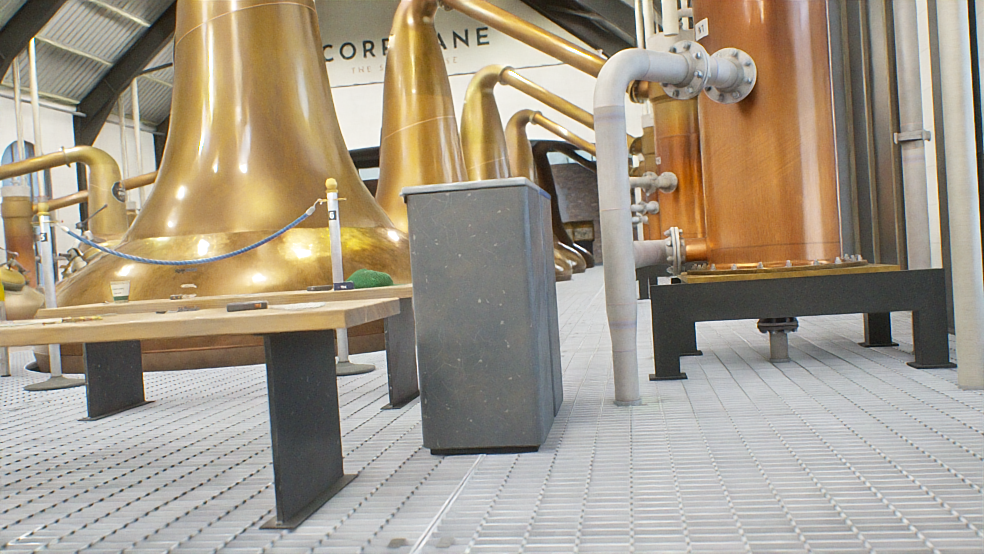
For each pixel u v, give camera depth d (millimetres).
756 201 3437
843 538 1507
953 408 2500
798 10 3396
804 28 3404
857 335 4463
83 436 2993
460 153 11717
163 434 2921
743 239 3477
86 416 3444
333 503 1921
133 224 6019
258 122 5943
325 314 1718
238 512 1911
